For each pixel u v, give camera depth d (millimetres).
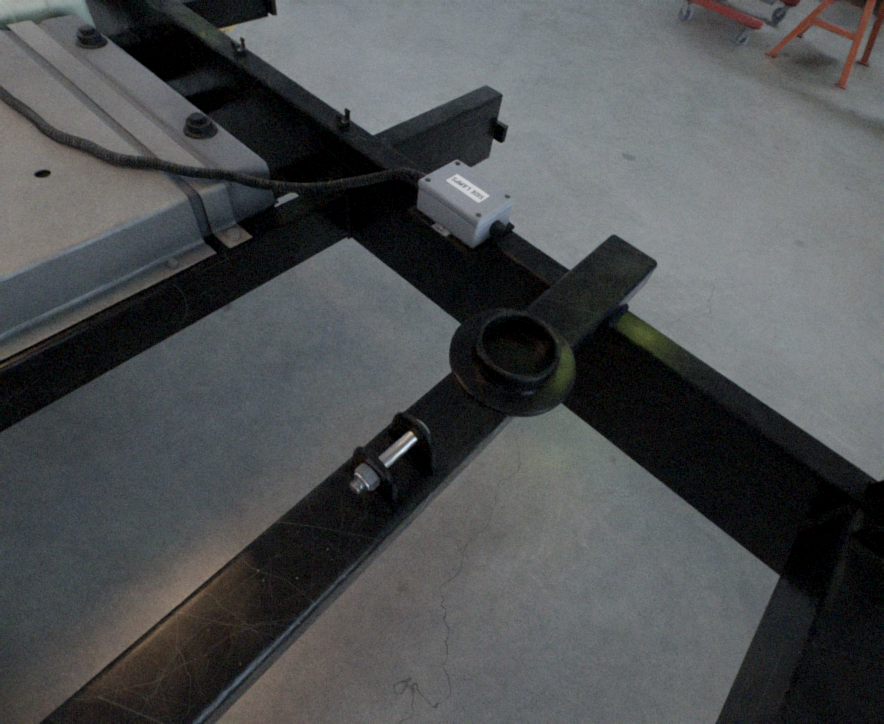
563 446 1202
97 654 853
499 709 882
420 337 1335
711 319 1519
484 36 2456
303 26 2270
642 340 639
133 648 344
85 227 644
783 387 1400
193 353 1216
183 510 1005
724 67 2618
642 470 1192
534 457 1175
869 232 1904
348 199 885
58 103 781
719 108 2338
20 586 894
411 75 2140
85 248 637
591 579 1031
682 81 2454
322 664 886
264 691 853
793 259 1745
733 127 2248
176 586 926
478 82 2181
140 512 992
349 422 1164
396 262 898
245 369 1209
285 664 879
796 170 2101
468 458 475
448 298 851
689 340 1457
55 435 1058
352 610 942
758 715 445
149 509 998
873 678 445
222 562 960
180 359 1202
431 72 2178
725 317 1532
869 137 2367
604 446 1216
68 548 939
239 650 351
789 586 550
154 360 1191
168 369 1182
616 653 958
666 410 659
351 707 856
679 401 636
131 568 934
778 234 1819
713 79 2514
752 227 1823
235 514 1013
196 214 746
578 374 736
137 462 1048
